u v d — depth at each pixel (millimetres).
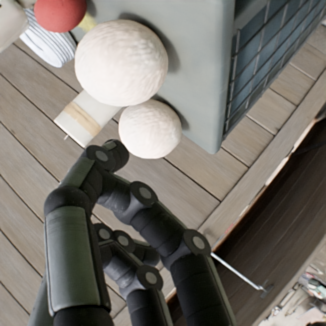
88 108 550
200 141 580
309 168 1122
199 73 354
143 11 314
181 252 141
